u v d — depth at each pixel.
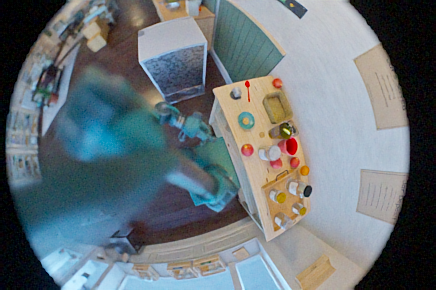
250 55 0.765
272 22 0.383
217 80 1.474
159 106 0.409
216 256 0.933
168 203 1.406
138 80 1.417
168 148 0.205
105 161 0.052
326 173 0.496
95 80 0.078
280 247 0.736
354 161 0.279
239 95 0.615
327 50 0.221
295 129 0.625
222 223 1.435
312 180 0.639
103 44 1.327
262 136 0.659
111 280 0.562
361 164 0.234
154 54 0.586
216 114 1.007
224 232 1.314
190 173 0.257
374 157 0.151
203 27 0.929
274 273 0.615
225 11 0.621
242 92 0.664
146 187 0.083
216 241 1.201
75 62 1.312
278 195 0.556
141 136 0.149
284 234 0.864
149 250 1.239
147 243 1.366
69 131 0.077
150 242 1.370
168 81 0.942
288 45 0.412
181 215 1.411
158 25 0.593
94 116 0.093
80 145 0.093
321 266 0.286
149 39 0.586
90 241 1.264
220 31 0.913
